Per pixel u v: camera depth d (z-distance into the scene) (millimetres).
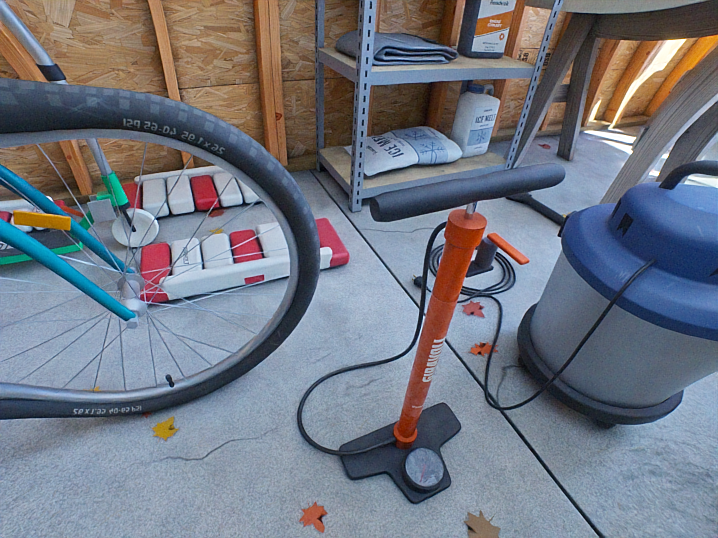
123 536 627
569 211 1588
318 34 1393
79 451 726
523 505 694
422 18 1642
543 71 2105
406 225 1439
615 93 2454
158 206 1332
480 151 1733
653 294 590
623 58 2309
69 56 1226
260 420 807
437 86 1828
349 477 719
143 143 1483
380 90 1773
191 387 807
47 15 1169
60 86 404
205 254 1140
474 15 1373
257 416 814
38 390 652
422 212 374
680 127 1264
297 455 754
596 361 719
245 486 701
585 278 674
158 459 726
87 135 437
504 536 652
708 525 713
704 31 1291
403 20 1615
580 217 763
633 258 642
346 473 728
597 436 808
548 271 1261
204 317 1024
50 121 404
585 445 791
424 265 643
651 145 1327
